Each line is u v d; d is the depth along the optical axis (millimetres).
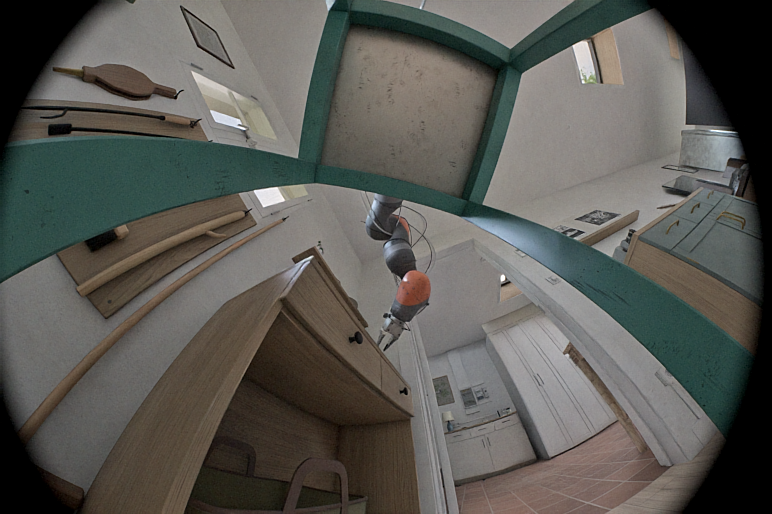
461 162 292
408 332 1106
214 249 487
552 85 939
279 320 266
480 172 269
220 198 533
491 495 655
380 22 137
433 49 172
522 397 1729
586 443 758
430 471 431
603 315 503
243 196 687
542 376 1777
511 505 400
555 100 1038
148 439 76
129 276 205
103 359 117
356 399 455
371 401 464
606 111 860
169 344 268
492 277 2483
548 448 1050
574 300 666
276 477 309
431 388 878
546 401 1491
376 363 488
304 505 230
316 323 301
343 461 534
